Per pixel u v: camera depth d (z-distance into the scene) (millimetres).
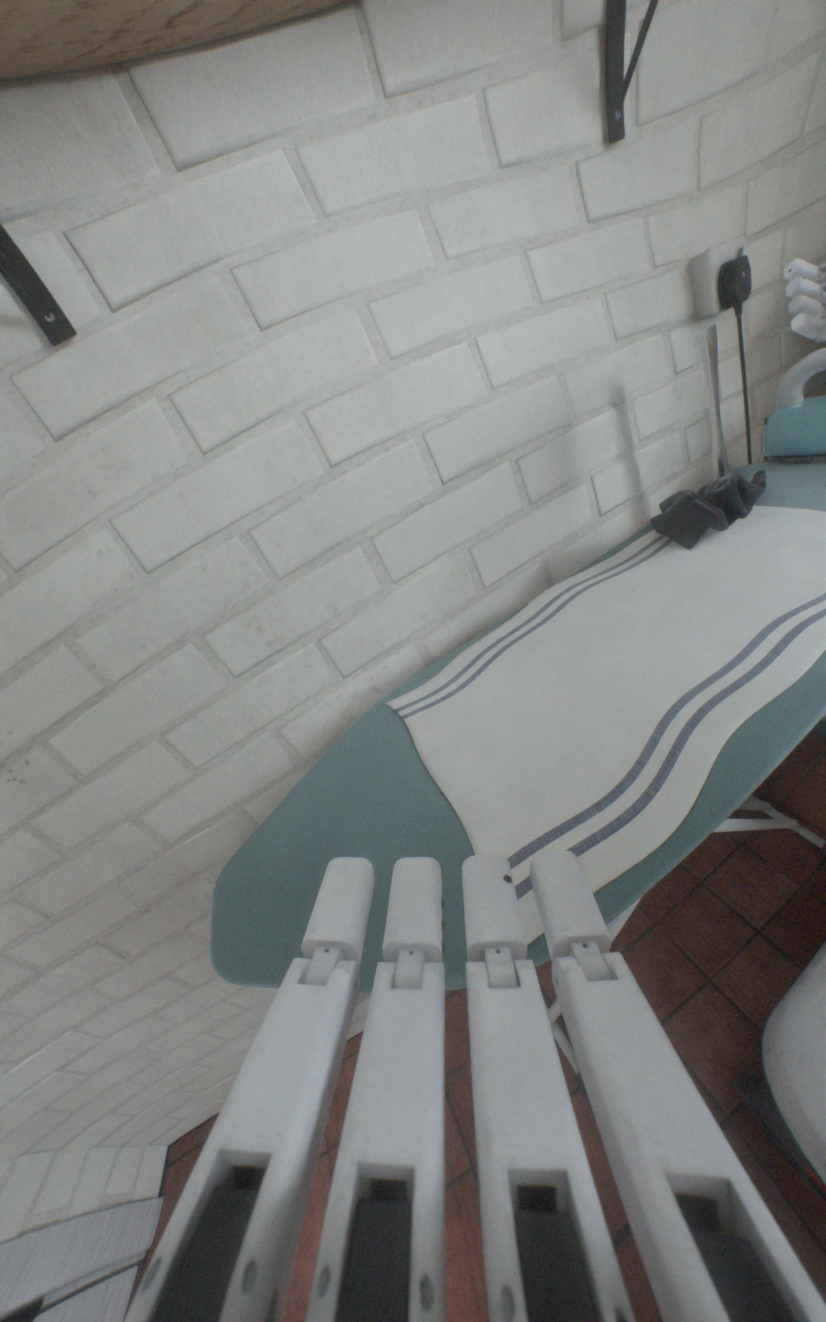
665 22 352
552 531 542
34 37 219
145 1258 678
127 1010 574
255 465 380
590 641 382
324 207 311
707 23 367
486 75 314
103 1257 634
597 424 506
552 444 492
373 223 330
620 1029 56
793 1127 385
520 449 482
